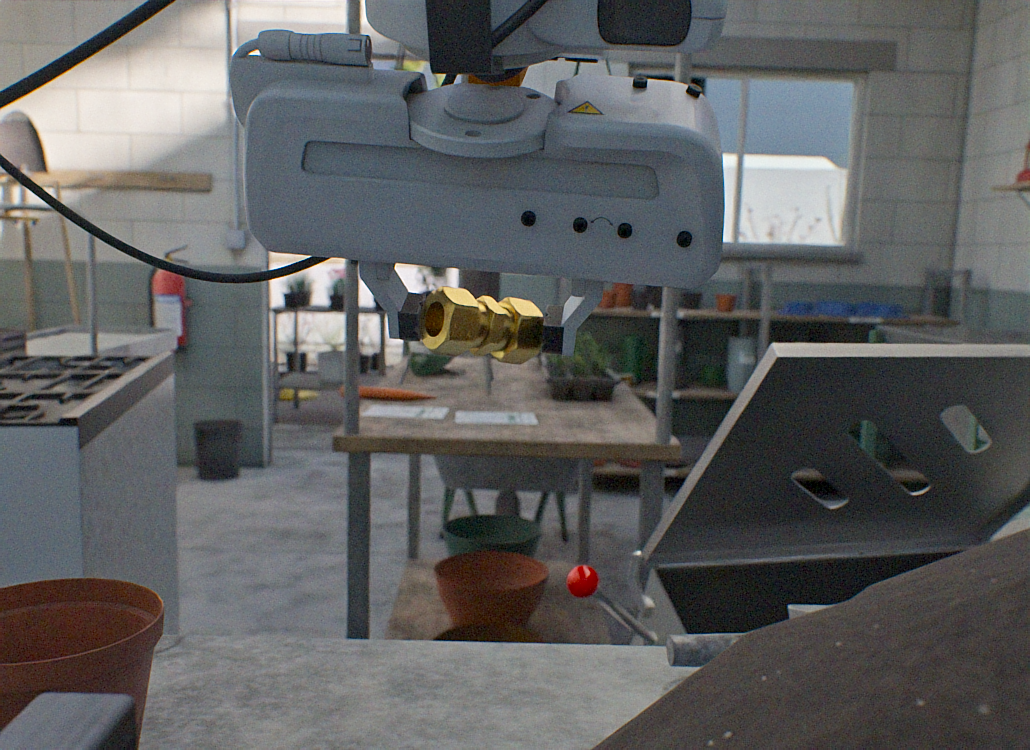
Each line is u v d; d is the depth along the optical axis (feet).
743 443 3.142
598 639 7.309
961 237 15.557
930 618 0.688
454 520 8.657
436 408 6.062
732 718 0.746
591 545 12.452
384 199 1.270
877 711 0.638
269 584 10.672
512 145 1.165
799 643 0.798
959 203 15.656
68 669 1.313
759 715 0.725
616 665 1.976
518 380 7.519
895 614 0.775
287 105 1.207
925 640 0.668
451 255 1.307
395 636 7.251
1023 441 3.459
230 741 1.629
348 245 1.319
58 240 15.592
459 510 13.935
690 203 1.204
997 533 4.305
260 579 10.823
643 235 1.250
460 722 1.718
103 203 15.513
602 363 6.542
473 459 10.238
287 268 1.409
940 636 0.660
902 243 15.762
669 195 1.211
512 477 10.342
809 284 15.844
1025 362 3.029
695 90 1.223
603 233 1.256
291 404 22.785
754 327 15.939
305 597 10.311
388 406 6.083
